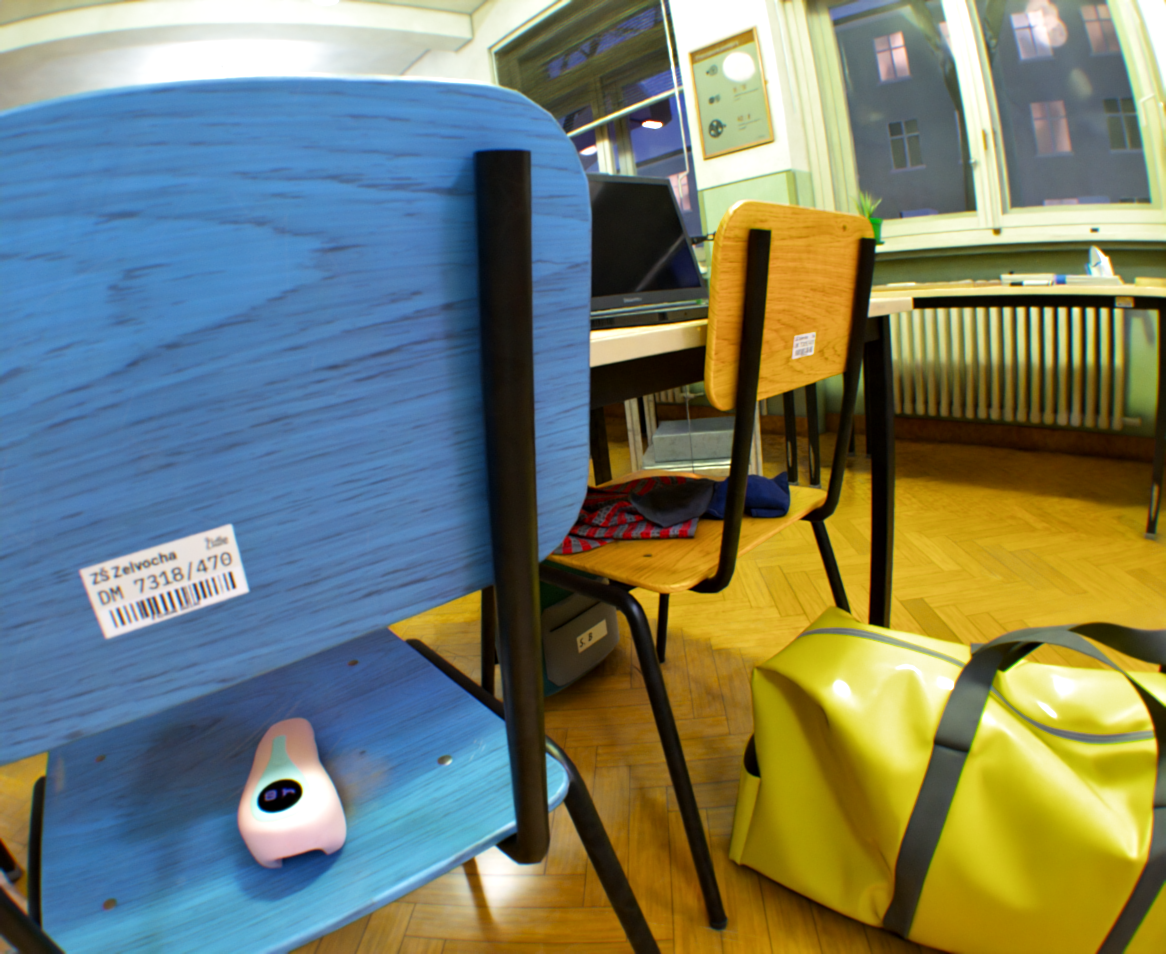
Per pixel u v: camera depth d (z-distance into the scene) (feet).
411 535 0.781
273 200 0.549
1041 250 7.005
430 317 0.704
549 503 0.915
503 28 13.257
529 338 0.729
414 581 0.806
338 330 0.639
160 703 0.619
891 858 1.871
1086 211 6.618
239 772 1.398
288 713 1.661
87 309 0.468
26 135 0.373
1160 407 4.372
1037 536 5.291
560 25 12.759
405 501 0.760
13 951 1.347
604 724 3.804
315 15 11.527
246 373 0.589
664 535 2.647
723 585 2.234
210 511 0.606
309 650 0.733
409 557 0.789
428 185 0.647
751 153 9.721
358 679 1.825
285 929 0.930
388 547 0.765
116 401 0.511
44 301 0.438
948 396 8.549
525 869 2.722
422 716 1.609
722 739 3.494
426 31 13.330
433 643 5.115
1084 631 1.821
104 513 0.531
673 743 2.251
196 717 1.652
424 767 1.398
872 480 3.276
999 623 4.062
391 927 2.405
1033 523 5.590
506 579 0.840
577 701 4.087
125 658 0.580
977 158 7.566
